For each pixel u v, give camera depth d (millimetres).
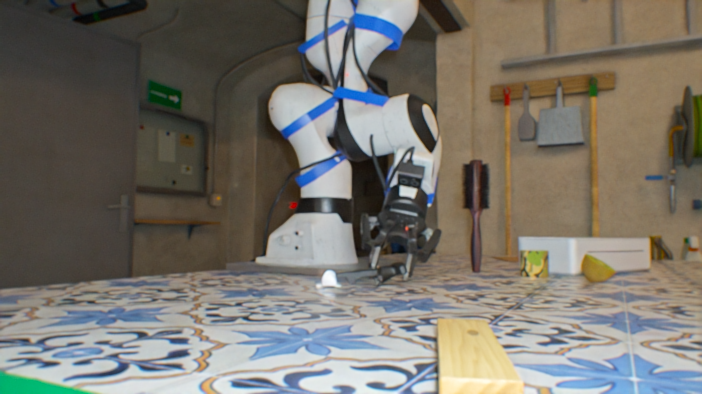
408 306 567
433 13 2429
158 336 394
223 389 264
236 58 3803
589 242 1008
